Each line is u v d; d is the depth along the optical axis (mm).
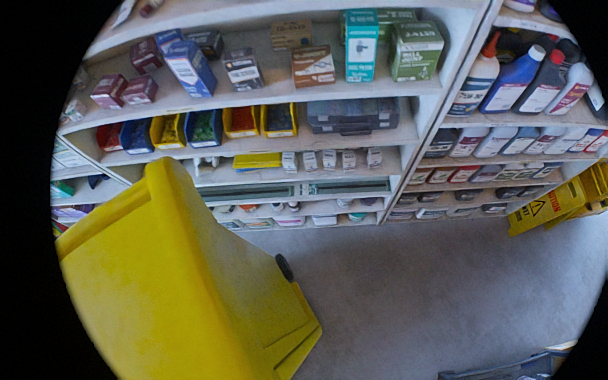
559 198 1426
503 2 428
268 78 634
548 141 889
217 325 472
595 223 1798
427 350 1535
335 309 1658
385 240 1827
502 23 434
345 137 829
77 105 593
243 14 412
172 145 814
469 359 1497
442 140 867
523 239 1787
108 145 828
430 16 628
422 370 1490
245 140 838
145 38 698
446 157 992
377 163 1010
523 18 420
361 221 1796
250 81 596
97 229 621
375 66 639
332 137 831
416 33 525
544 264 1705
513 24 433
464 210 1660
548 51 628
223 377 432
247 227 1806
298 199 1265
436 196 1389
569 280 1643
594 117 744
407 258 1772
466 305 1632
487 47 542
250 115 860
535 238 1785
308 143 825
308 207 1511
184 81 565
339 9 685
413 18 610
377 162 1001
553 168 1115
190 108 621
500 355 1491
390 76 623
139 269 520
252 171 1054
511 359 1473
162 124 848
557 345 1448
